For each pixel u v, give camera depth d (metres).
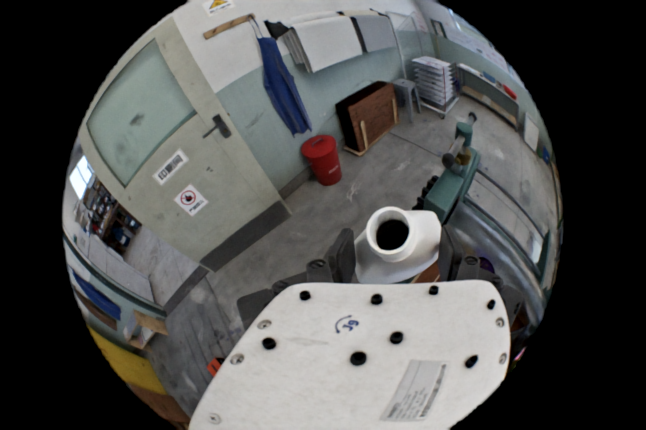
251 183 1.372
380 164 1.829
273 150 1.566
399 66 1.836
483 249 0.339
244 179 1.321
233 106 1.148
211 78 0.918
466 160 0.276
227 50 0.841
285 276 1.533
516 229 1.042
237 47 0.866
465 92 2.018
